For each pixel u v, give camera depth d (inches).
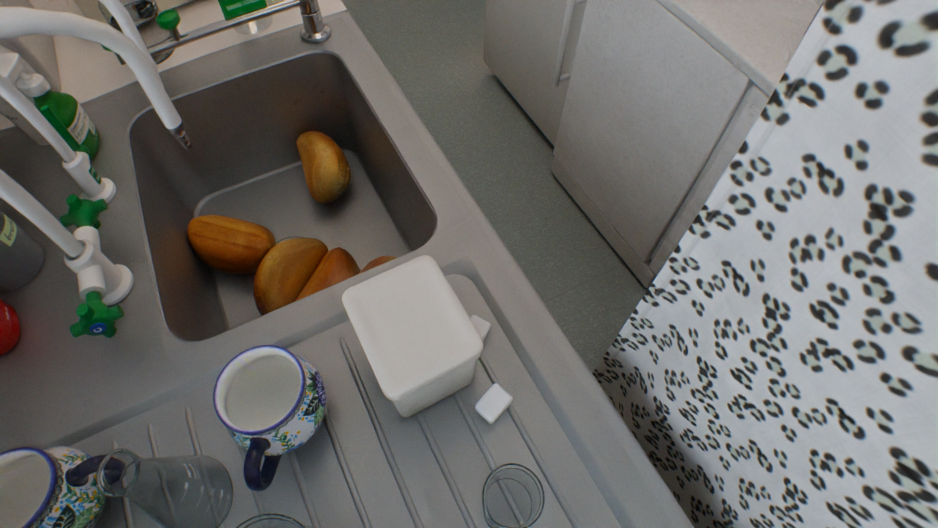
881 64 9.41
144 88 19.82
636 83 50.25
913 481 12.16
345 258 31.48
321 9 36.65
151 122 32.13
